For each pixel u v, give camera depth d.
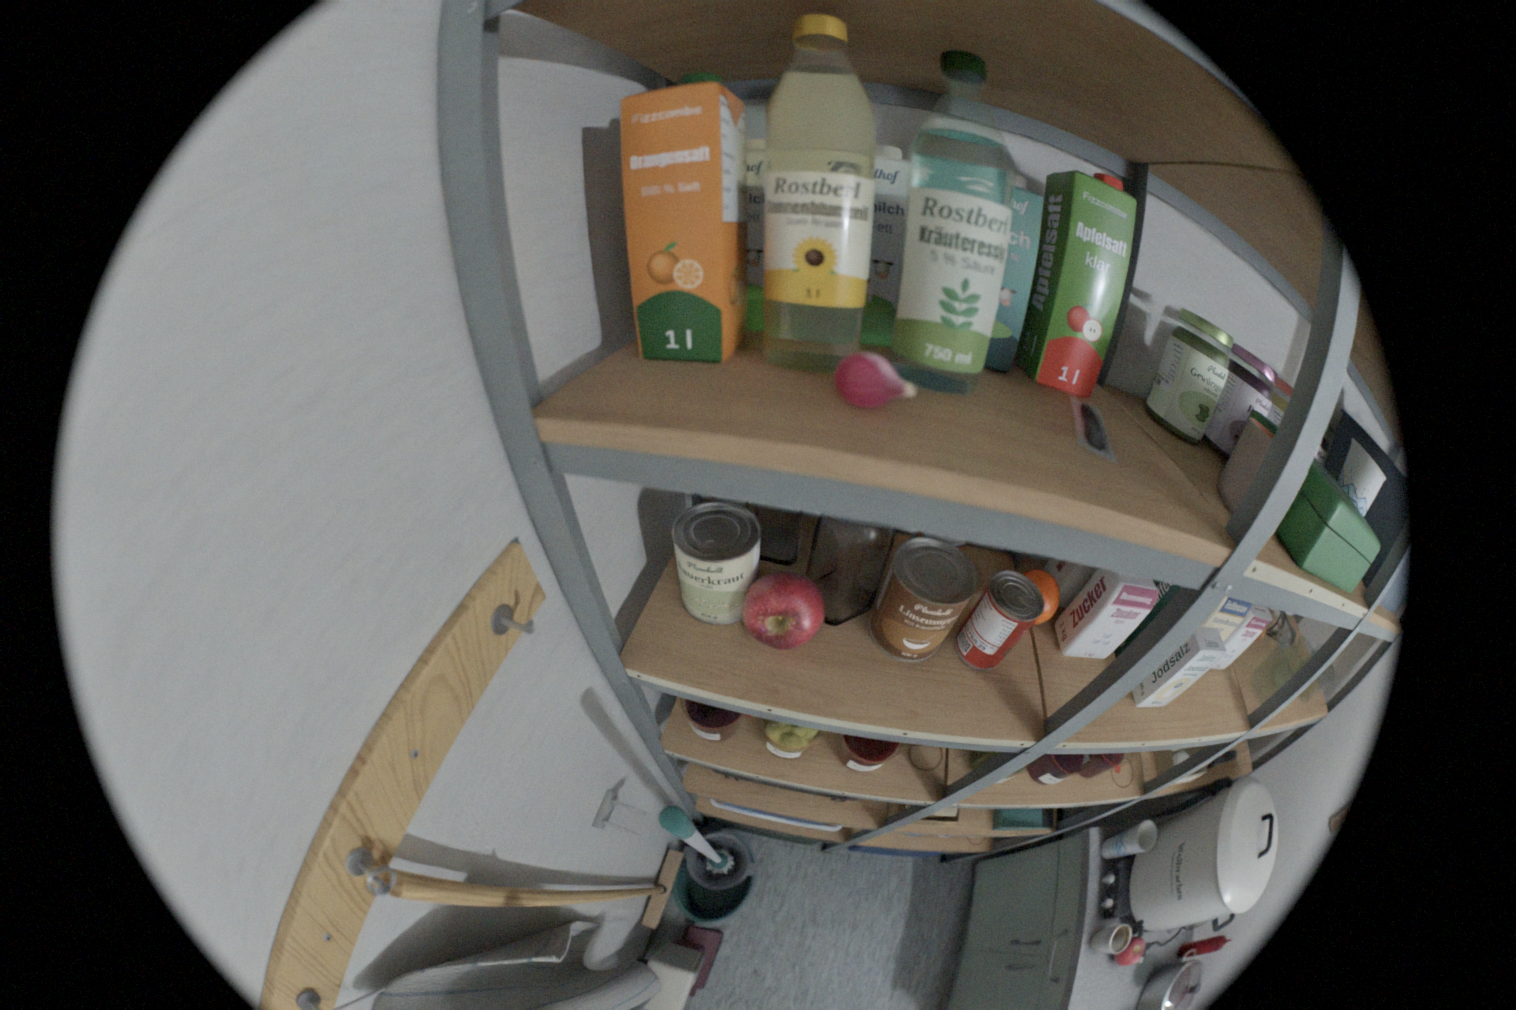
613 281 0.368
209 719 0.069
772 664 0.466
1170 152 0.096
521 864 0.342
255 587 0.108
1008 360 0.315
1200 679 0.348
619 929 0.703
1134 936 0.291
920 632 0.417
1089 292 0.235
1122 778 0.506
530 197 0.223
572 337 0.335
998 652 0.410
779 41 0.167
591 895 0.436
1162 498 0.183
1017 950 0.589
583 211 0.285
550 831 0.409
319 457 0.141
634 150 0.198
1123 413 0.292
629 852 0.720
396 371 0.177
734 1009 0.820
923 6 0.079
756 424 0.229
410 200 0.135
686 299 0.273
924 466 0.198
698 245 0.242
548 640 0.390
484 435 0.264
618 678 0.485
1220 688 0.322
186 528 0.067
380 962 0.113
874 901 1.156
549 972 0.339
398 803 0.182
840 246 0.221
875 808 0.859
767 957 1.006
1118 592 0.346
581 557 0.367
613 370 0.305
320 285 0.109
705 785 0.931
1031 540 0.205
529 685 0.363
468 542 0.268
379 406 0.173
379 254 0.135
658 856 0.980
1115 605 0.354
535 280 0.266
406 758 0.197
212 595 0.082
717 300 0.268
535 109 0.176
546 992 0.258
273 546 0.119
